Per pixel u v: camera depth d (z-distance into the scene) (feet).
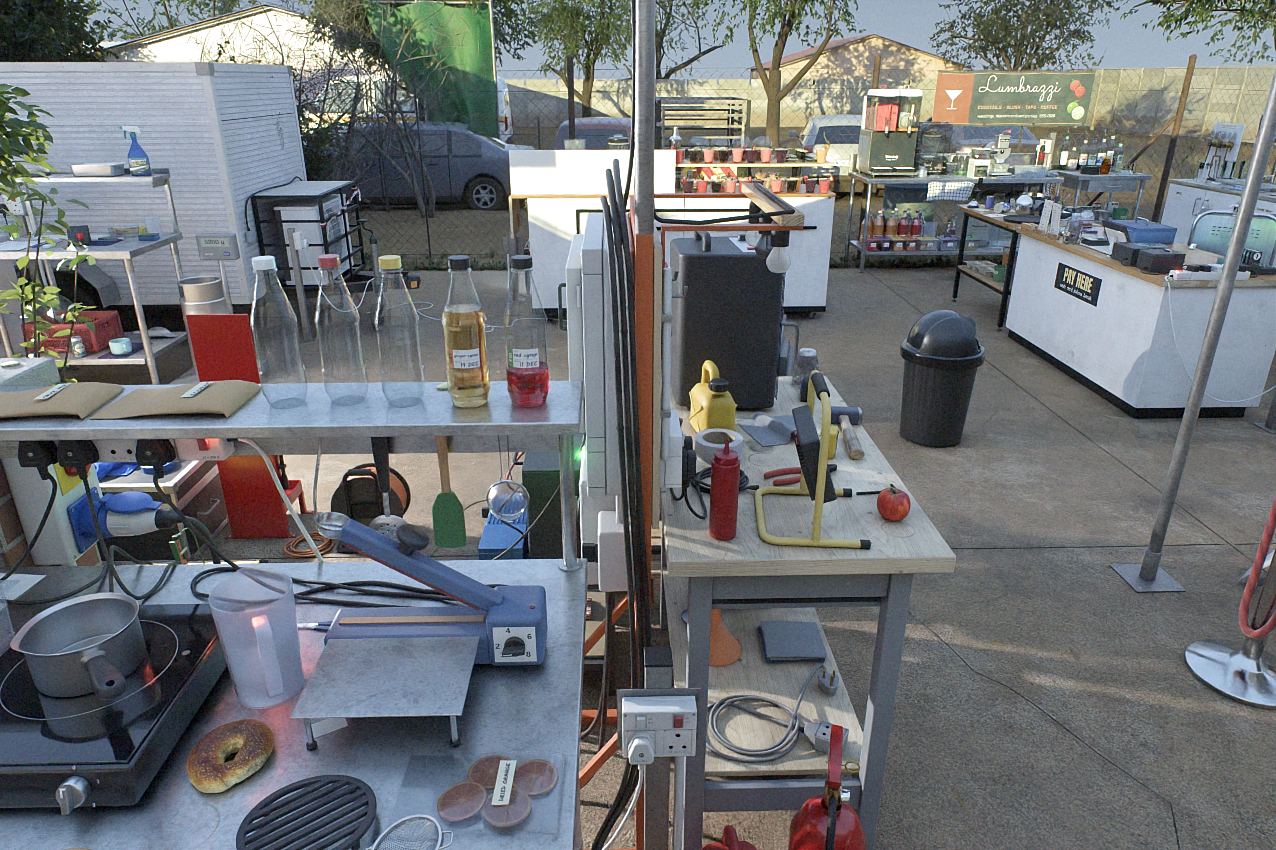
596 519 5.920
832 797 5.328
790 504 5.872
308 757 3.511
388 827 3.018
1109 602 9.651
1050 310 17.531
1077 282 16.498
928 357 13.042
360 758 3.506
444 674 3.693
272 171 19.618
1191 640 8.997
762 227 4.666
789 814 6.874
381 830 3.170
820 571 5.248
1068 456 13.376
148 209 17.529
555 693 3.876
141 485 9.952
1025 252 18.566
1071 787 7.134
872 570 5.256
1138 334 14.600
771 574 5.247
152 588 4.633
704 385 6.968
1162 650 8.841
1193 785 7.153
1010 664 8.631
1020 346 18.863
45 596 4.605
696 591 5.466
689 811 6.193
